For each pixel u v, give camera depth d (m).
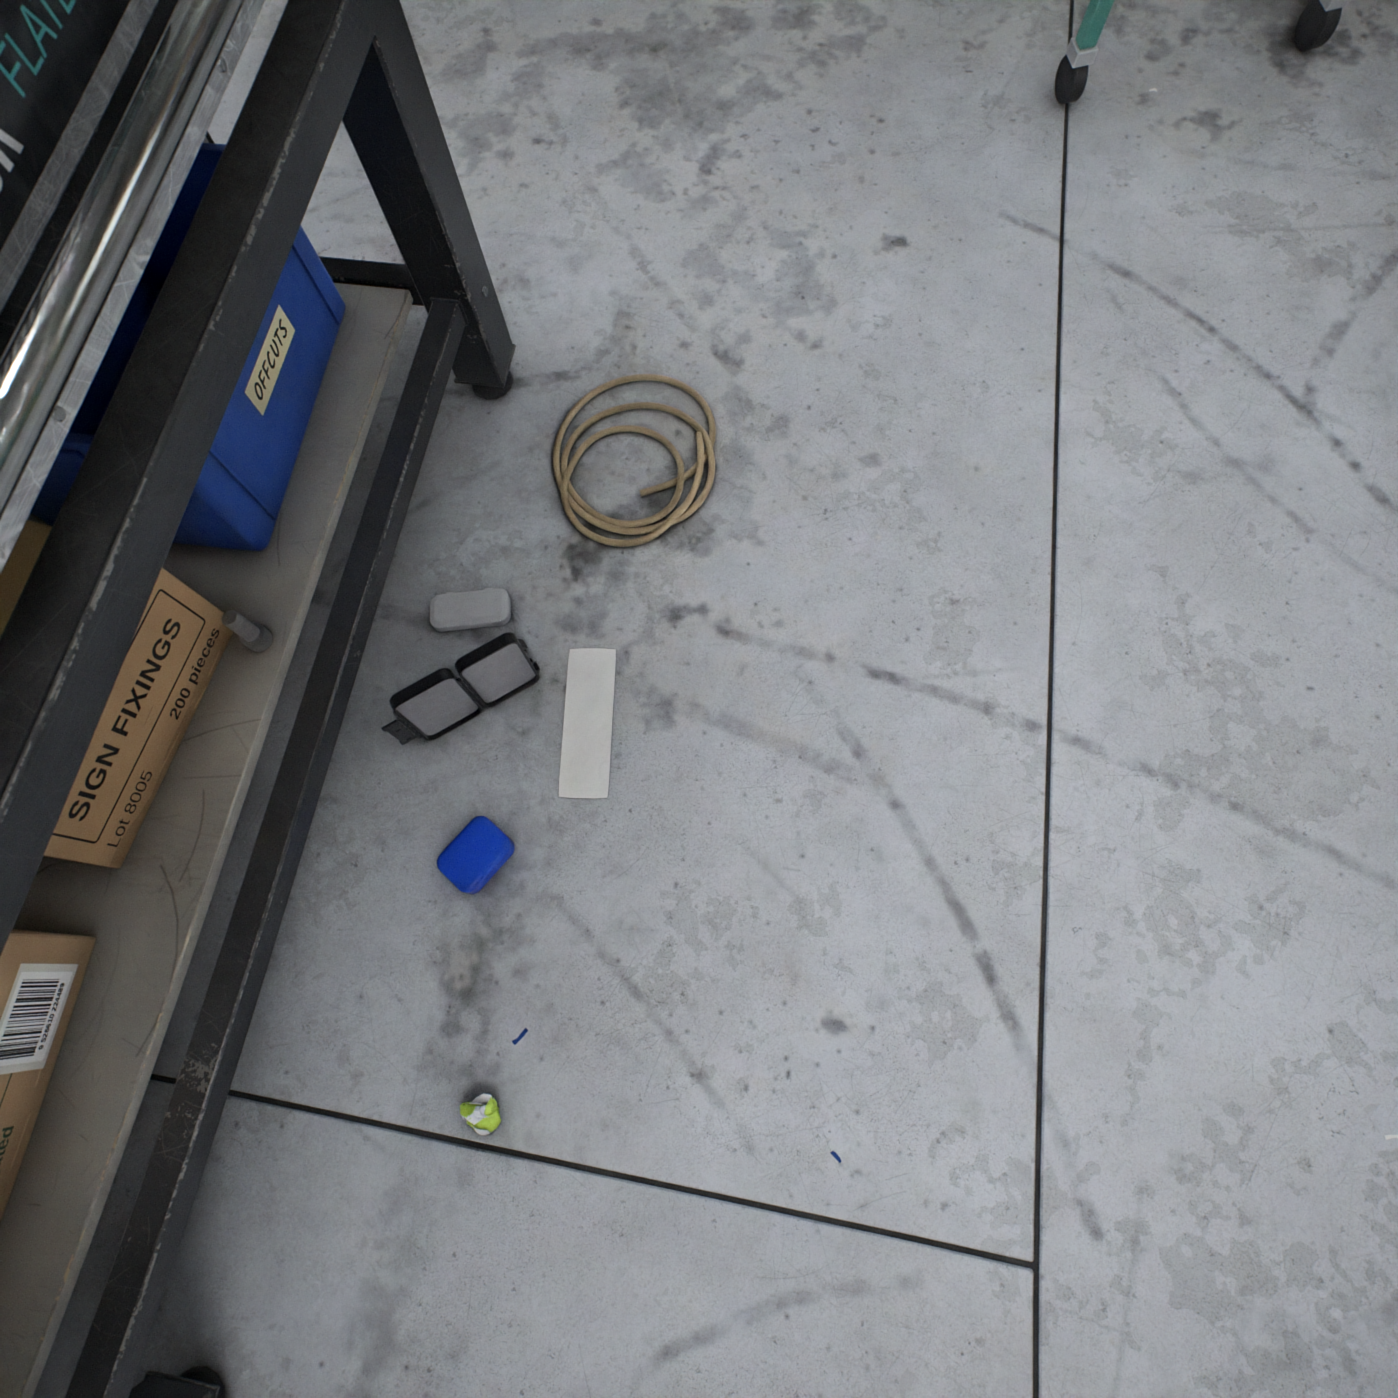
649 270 1.429
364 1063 1.038
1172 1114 0.968
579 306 1.412
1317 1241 0.923
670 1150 0.986
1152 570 1.192
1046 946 1.037
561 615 1.224
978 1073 0.994
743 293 1.400
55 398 0.398
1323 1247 0.921
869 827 1.097
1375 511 1.202
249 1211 0.992
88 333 0.411
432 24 1.667
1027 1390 0.893
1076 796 1.094
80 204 0.416
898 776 1.117
